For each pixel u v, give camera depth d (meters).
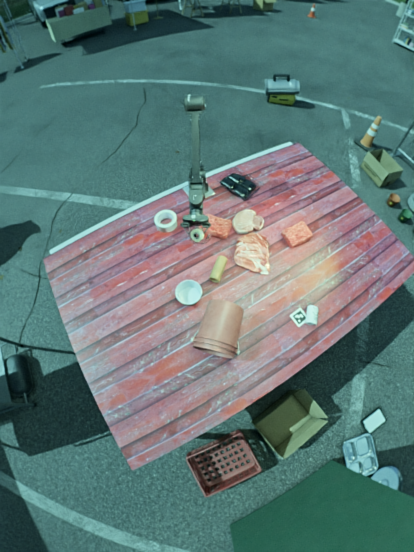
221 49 4.328
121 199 2.548
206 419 0.988
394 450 1.529
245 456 1.595
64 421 1.686
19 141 3.153
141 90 3.550
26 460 1.535
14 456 1.539
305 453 1.583
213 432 1.673
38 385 1.794
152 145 2.904
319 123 3.125
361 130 3.105
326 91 3.574
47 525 1.323
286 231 1.312
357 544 0.673
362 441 1.584
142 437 0.956
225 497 1.471
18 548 1.208
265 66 3.938
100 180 2.679
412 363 1.809
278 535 1.008
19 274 2.212
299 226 1.321
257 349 1.107
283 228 1.367
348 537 0.739
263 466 1.559
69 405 1.739
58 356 1.898
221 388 1.041
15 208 2.571
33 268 2.236
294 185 1.501
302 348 1.103
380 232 1.360
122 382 1.052
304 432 1.515
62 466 1.538
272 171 1.551
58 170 2.795
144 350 1.112
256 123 3.081
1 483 1.431
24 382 1.682
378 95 3.663
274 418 1.698
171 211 1.362
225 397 1.025
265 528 1.130
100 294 1.223
